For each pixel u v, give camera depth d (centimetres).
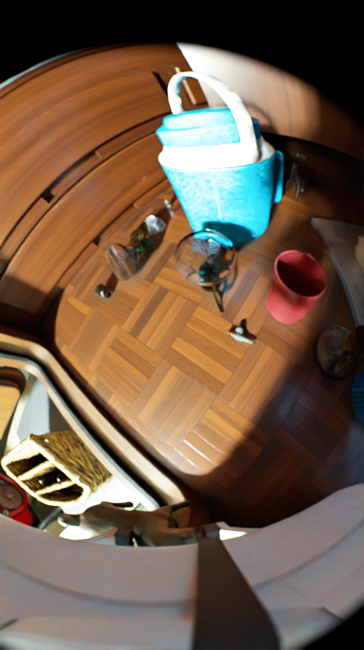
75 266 47.0
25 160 14.7
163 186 40.1
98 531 9.0
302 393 22.9
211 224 24.9
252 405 26.2
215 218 22.9
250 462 24.7
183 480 28.6
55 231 33.5
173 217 38.2
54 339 48.3
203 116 6.7
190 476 28.3
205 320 31.5
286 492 20.7
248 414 26.3
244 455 25.3
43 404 75.9
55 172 21.3
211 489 26.3
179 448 30.0
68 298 48.7
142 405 34.1
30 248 32.5
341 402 19.2
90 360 41.0
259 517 21.5
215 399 28.9
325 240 20.7
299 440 21.8
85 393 39.1
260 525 20.9
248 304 28.6
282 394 24.4
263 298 27.5
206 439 28.4
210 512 25.4
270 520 20.4
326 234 20.3
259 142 8.5
